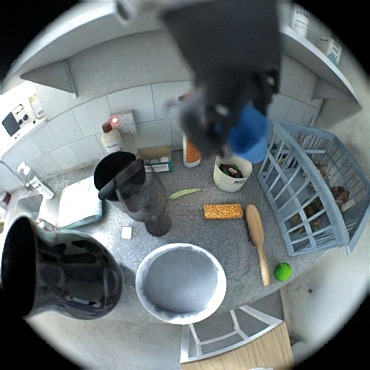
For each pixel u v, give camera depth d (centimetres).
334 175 40.3
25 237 10.5
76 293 10.9
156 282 28.5
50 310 5.5
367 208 13.1
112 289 17.8
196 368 12.4
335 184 40.0
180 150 56.8
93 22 5.0
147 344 55.8
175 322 18.2
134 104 37.4
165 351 52.1
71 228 35.5
